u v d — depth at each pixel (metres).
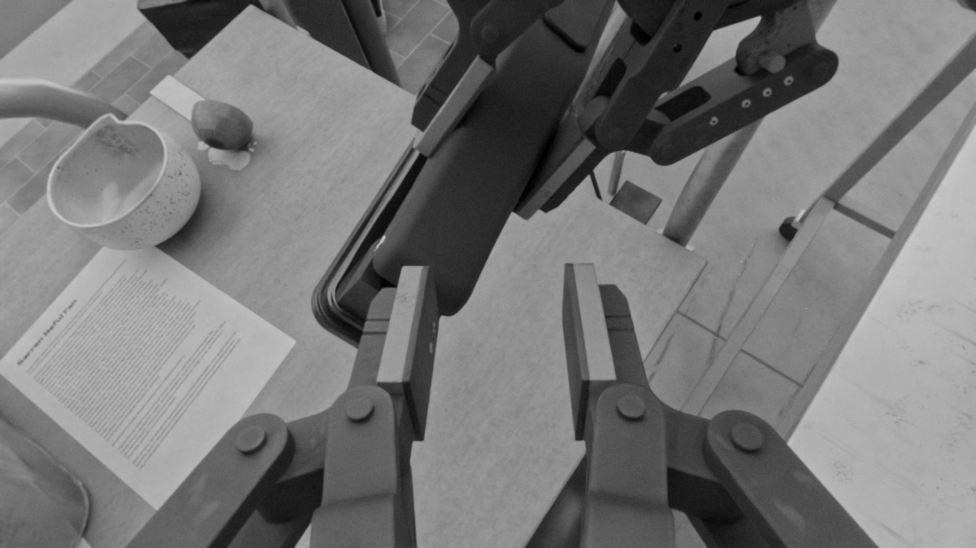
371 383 0.107
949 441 0.349
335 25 0.899
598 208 0.483
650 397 0.096
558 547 0.602
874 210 1.028
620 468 0.086
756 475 0.084
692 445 0.094
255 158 0.546
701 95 0.180
